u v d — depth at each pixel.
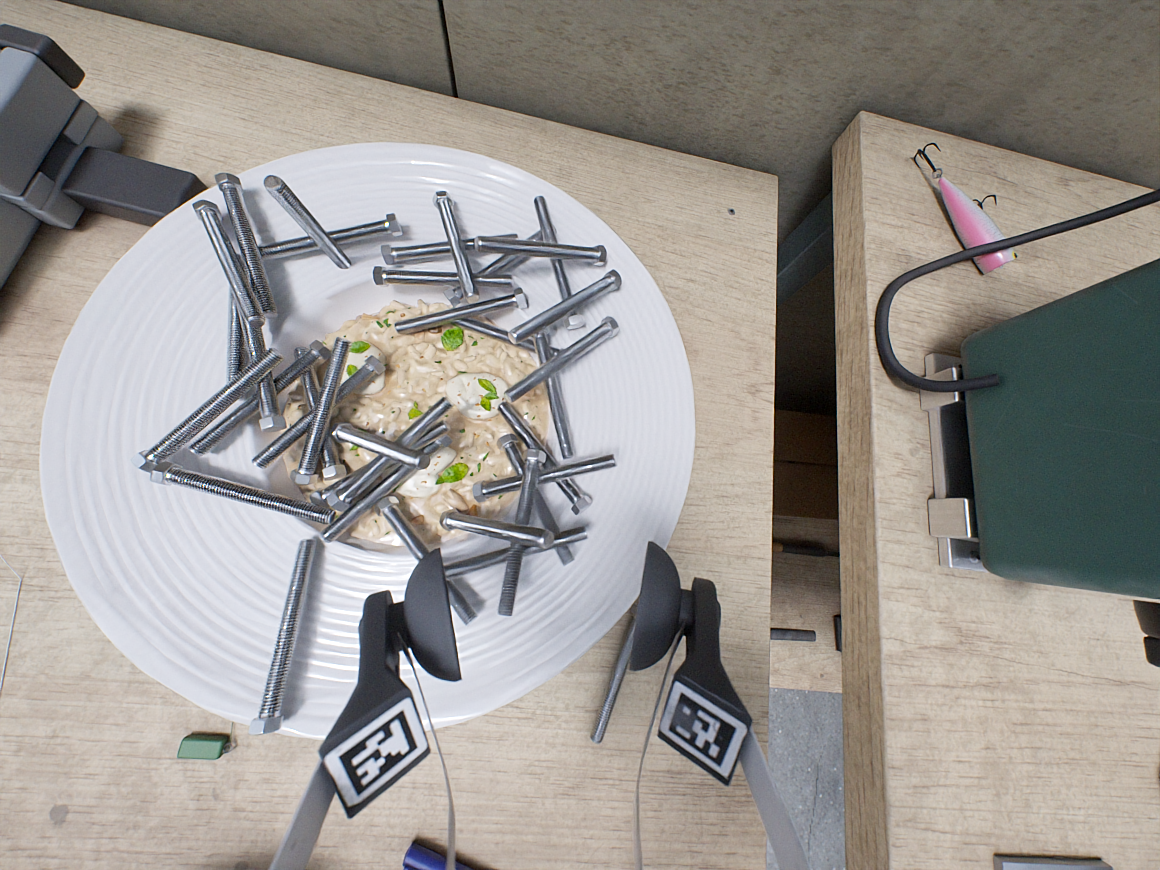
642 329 0.232
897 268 0.246
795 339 0.589
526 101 0.299
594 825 0.214
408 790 0.205
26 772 0.185
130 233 0.241
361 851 0.197
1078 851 0.189
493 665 0.184
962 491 0.213
